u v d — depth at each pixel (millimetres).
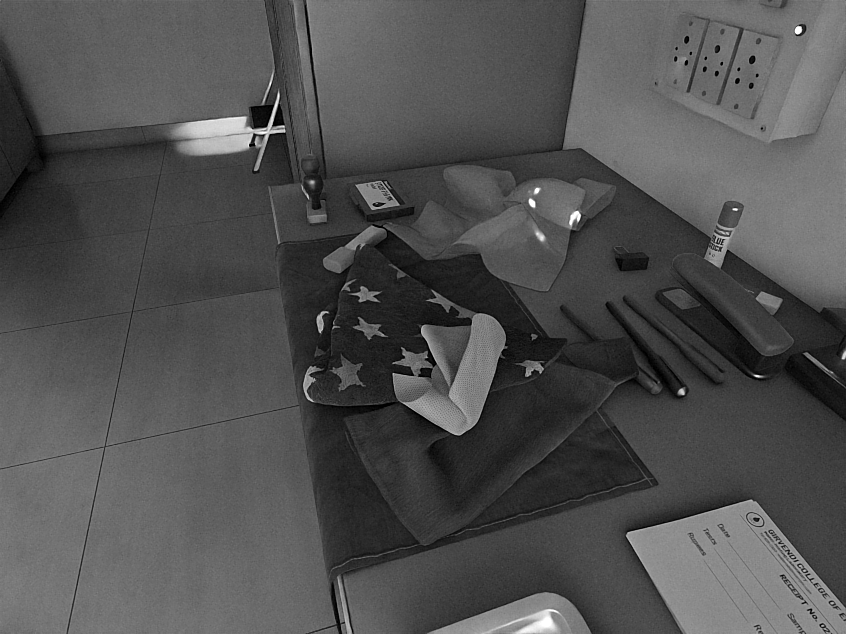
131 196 2583
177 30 2859
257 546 1189
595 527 392
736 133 655
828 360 505
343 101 871
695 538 379
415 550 378
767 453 442
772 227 631
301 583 1125
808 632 330
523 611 329
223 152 3017
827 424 466
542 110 978
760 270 658
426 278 645
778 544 375
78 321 1825
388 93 883
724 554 370
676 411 478
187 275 2041
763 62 531
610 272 654
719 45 577
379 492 414
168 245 2218
